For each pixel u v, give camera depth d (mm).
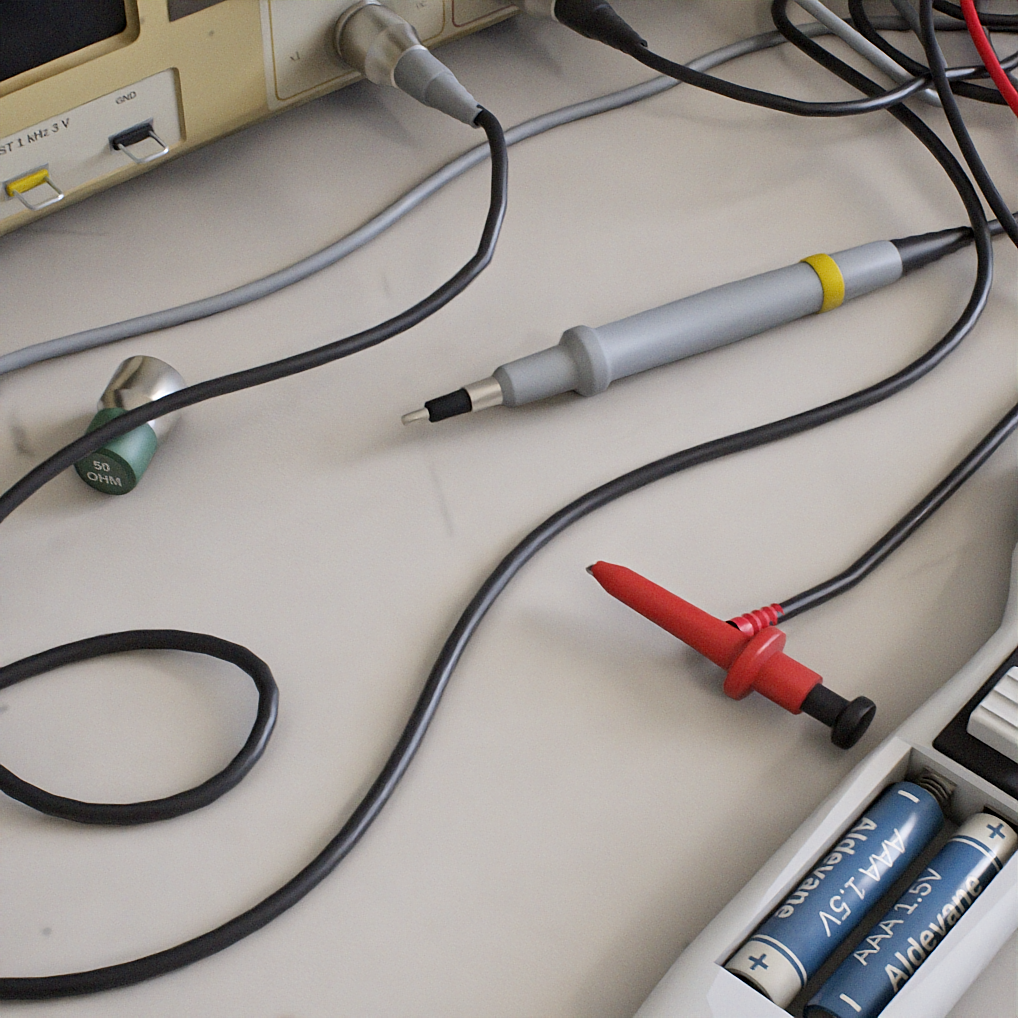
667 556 359
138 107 405
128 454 360
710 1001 281
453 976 299
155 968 296
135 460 361
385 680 339
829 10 441
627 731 332
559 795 323
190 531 362
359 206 427
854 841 301
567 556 358
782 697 328
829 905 293
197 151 440
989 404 387
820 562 358
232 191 430
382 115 450
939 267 415
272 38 417
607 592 344
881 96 426
